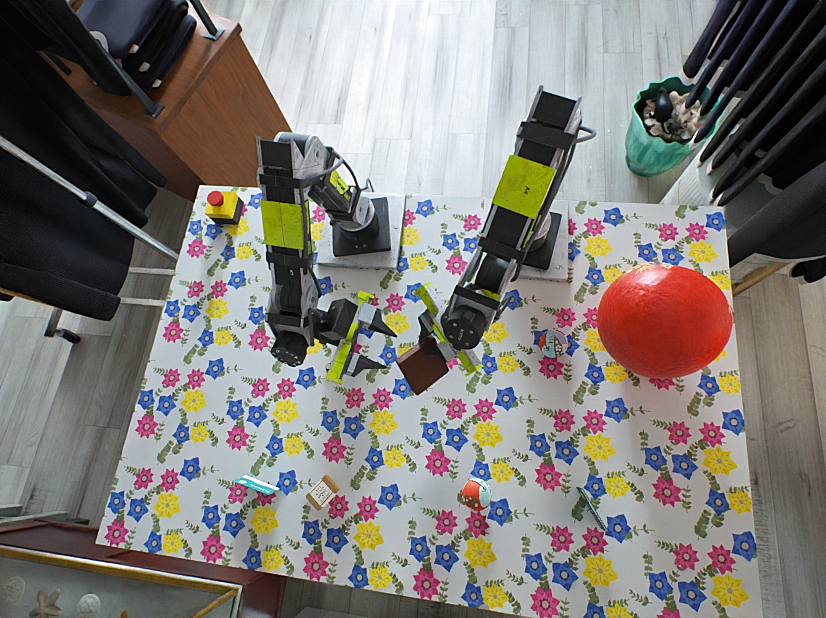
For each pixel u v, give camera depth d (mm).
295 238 722
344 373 851
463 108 2205
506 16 2351
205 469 998
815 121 897
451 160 2122
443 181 2093
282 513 951
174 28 1419
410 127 2206
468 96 2223
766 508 1554
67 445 1907
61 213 1185
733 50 1339
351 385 1018
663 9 2251
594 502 892
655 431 918
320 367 1039
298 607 1623
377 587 889
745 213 1344
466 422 965
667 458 901
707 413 918
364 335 1051
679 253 1026
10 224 1058
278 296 797
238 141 1744
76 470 1870
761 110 1040
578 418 943
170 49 1443
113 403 1942
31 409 1976
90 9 1375
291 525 942
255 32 2520
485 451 943
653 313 764
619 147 2043
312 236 1147
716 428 907
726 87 1318
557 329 1004
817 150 1004
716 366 943
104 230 1324
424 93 2259
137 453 1026
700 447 900
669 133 1701
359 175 2155
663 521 868
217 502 973
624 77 2154
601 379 961
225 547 944
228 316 1105
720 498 869
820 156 1019
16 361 2057
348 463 967
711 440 902
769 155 1025
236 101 1651
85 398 1964
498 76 2240
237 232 1176
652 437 916
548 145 624
